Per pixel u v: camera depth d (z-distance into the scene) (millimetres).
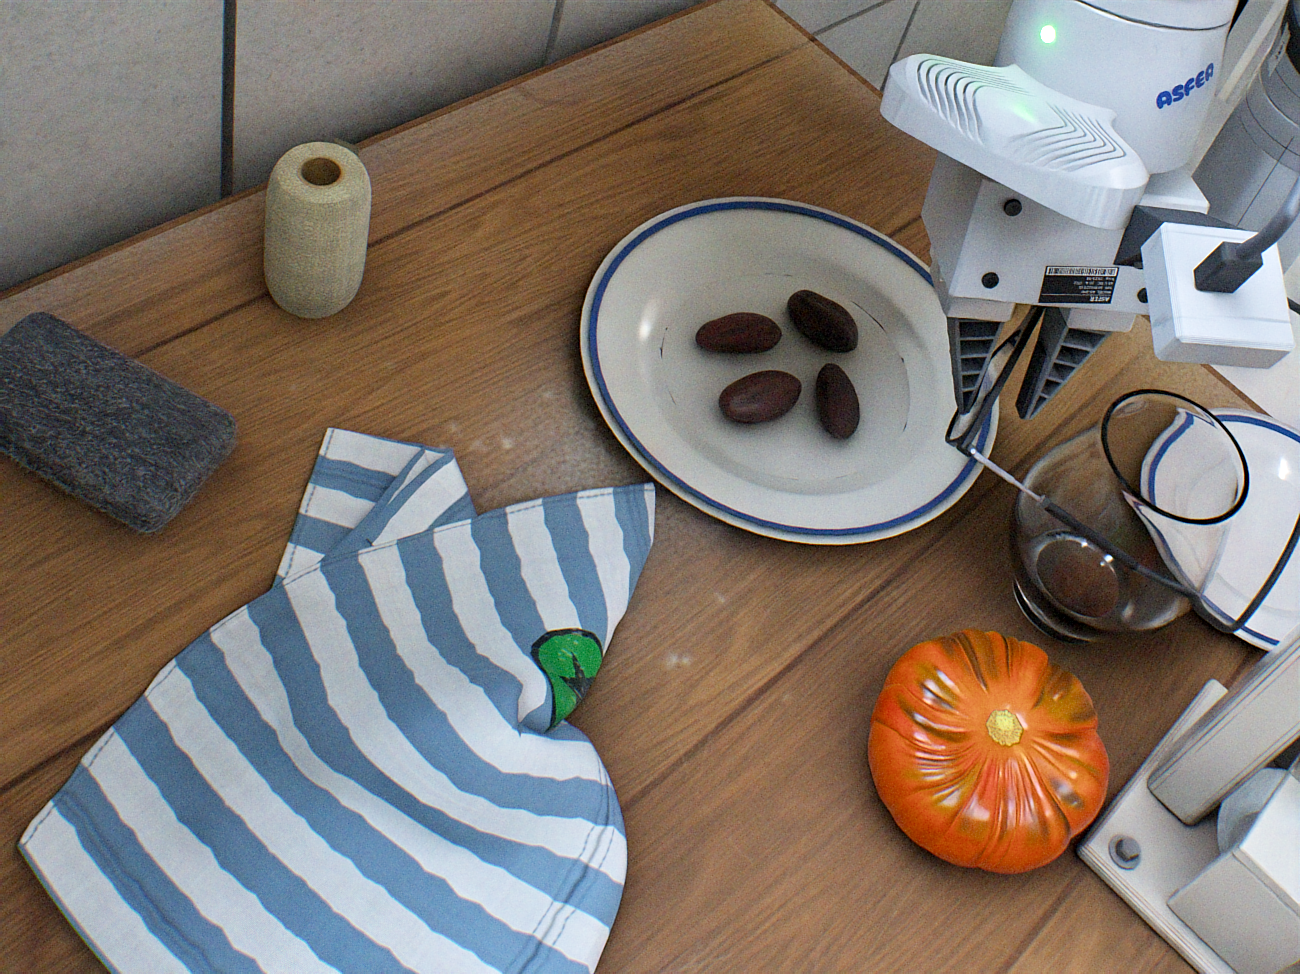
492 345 633
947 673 522
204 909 428
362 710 465
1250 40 1807
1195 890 503
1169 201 486
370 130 724
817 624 577
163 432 525
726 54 833
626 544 561
